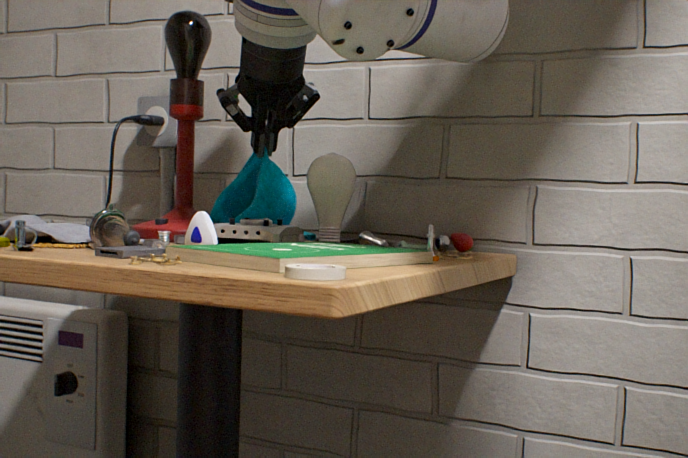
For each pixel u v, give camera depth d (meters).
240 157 1.177
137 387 1.279
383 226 1.077
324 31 0.755
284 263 0.663
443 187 1.037
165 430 1.256
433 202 1.044
